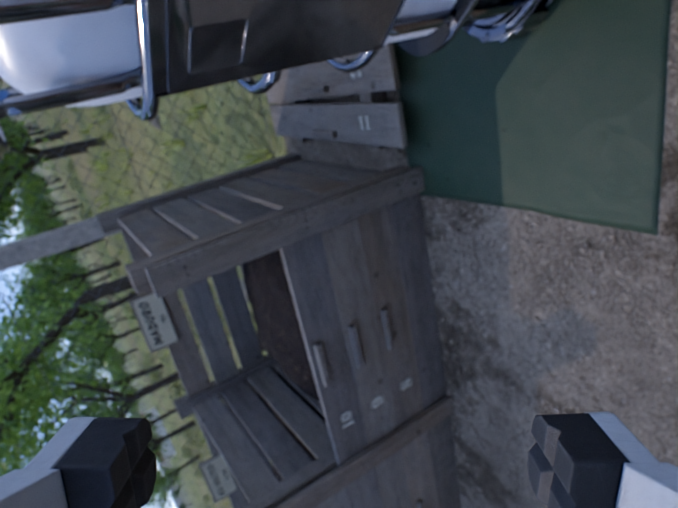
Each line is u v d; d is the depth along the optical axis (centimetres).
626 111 108.2
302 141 229.9
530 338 160.8
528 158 135.1
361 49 87.4
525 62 124.8
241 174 238.2
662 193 108.3
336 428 187.4
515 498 203.2
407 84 165.1
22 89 68.0
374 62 161.1
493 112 139.4
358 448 196.6
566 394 156.3
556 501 8.7
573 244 133.2
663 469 7.8
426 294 196.1
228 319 256.4
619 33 103.5
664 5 94.9
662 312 118.6
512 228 149.8
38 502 7.7
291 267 159.6
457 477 239.0
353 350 181.5
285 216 151.4
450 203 169.6
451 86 149.0
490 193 152.0
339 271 170.3
